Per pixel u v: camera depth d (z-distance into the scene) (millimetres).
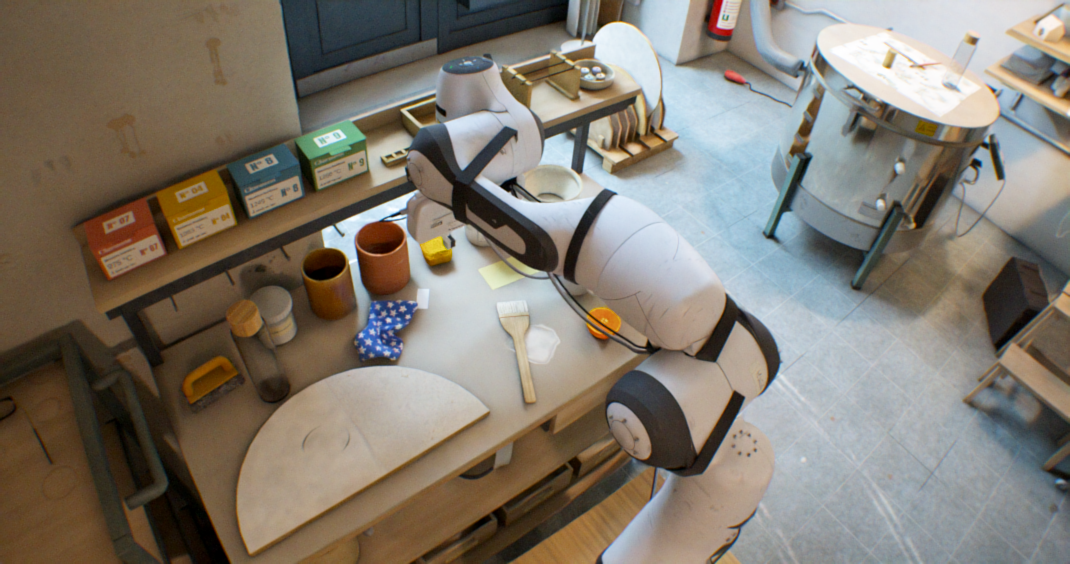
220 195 946
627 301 642
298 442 1081
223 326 1261
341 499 1015
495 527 1631
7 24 718
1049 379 1967
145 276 910
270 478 1028
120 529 760
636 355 1287
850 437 2078
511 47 3824
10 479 823
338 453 1074
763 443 660
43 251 941
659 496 781
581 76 1378
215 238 977
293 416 1116
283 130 1124
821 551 1787
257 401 1147
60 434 886
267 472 1035
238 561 935
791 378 2245
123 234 870
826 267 2666
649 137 3089
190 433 1085
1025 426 2125
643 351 714
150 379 1267
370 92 3376
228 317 989
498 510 1666
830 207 2443
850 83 2135
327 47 3225
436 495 1388
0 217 859
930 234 2890
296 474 1038
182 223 929
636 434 620
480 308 1345
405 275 1351
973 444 2065
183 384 1090
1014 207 2881
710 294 615
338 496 1019
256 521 971
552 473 1798
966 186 3069
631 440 628
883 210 2317
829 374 2265
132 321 1075
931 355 2353
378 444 1093
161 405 1333
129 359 1198
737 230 2788
